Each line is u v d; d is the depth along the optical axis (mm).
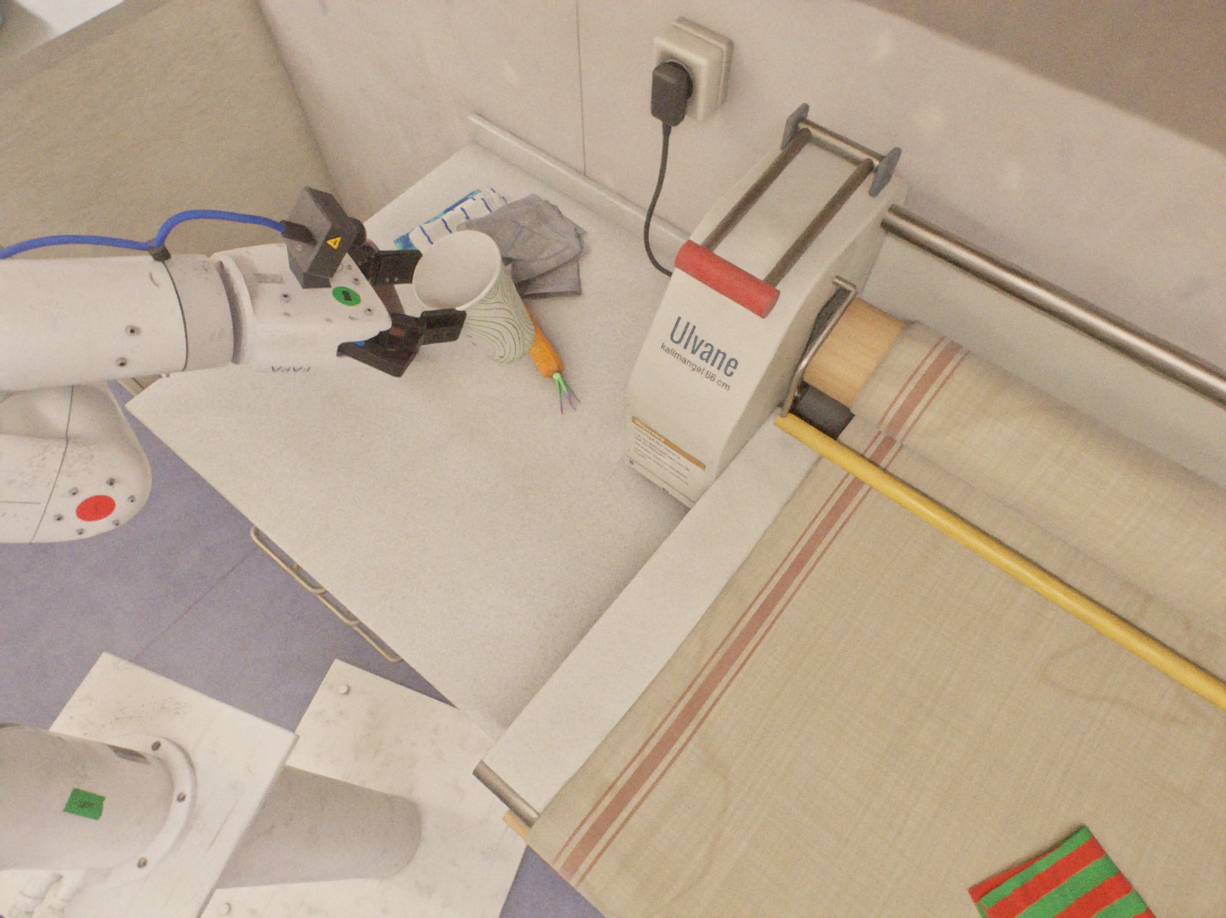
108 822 571
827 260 589
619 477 835
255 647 1555
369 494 826
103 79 1126
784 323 596
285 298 503
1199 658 621
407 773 1428
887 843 570
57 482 419
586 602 768
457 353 915
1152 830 572
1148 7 493
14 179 1108
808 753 600
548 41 871
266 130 1382
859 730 608
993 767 593
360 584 778
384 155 1337
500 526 808
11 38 1048
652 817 578
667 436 712
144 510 1703
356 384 894
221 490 830
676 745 603
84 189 1192
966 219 688
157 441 1787
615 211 993
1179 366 567
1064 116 573
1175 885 556
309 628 1573
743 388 633
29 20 1067
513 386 892
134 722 689
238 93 1301
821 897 553
